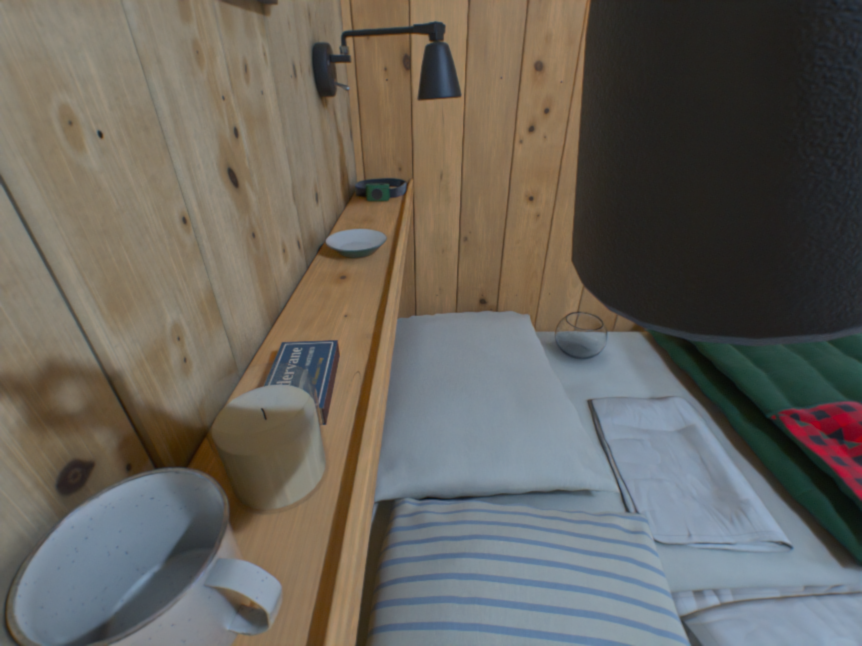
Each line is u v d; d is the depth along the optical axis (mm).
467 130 1099
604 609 532
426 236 1256
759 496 840
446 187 1178
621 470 885
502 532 623
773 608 638
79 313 242
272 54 535
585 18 972
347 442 362
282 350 443
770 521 757
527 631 508
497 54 1008
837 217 58
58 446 227
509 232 1250
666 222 70
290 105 604
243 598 239
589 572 576
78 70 239
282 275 573
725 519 777
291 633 239
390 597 574
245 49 458
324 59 712
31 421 211
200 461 344
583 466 793
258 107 493
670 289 76
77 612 220
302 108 661
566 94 1054
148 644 184
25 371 208
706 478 863
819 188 57
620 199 76
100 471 256
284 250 581
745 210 62
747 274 67
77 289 239
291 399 315
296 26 633
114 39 267
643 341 1315
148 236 299
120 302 272
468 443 813
